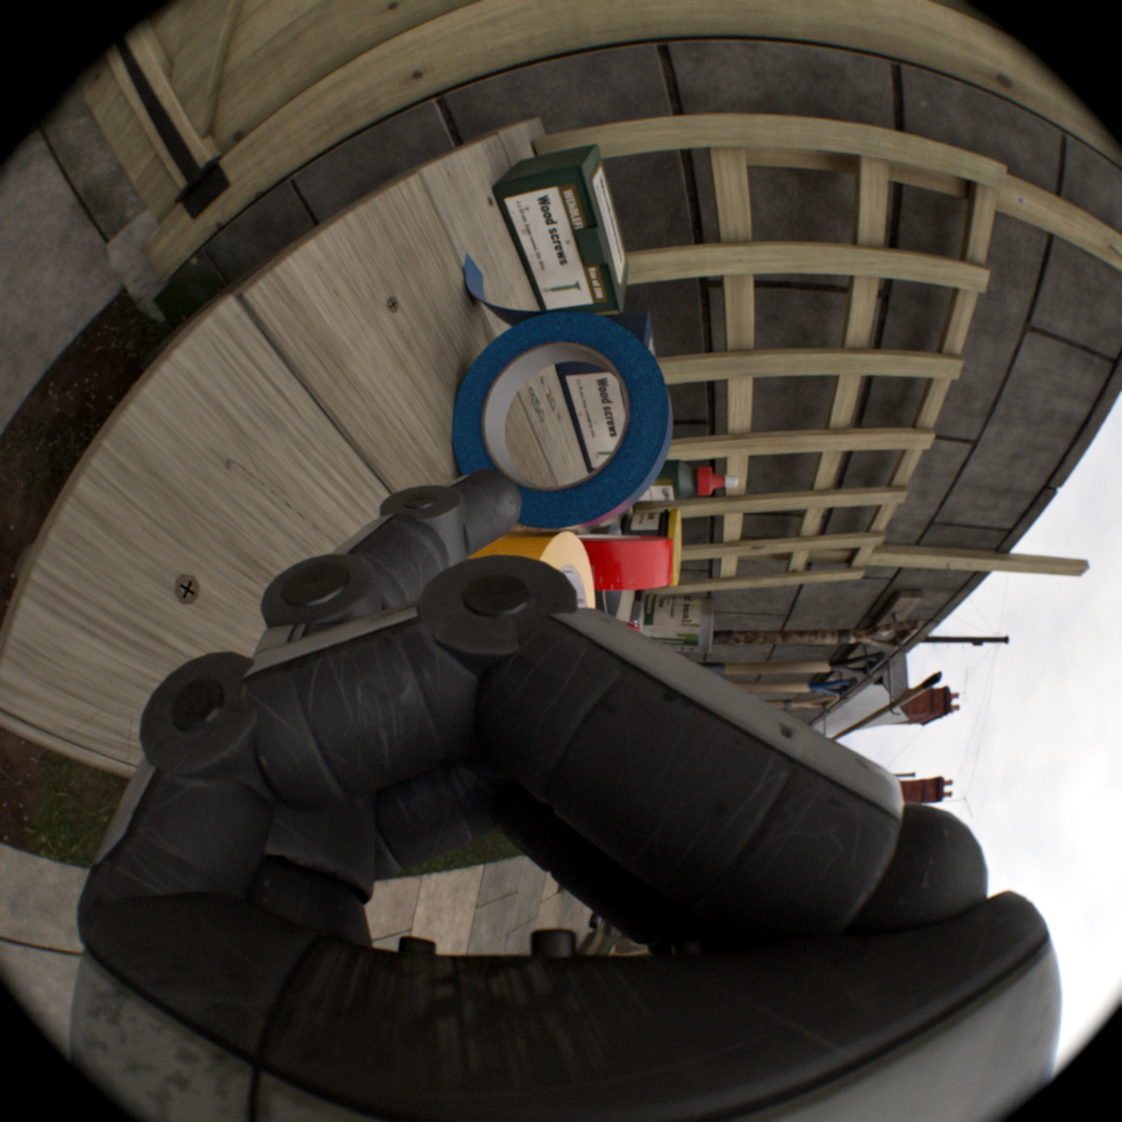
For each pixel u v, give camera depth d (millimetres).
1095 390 280
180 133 221
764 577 830
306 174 322
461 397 198
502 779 54
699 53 187
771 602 1066
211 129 251
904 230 279
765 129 204
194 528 86
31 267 181
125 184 278
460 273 190
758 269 325
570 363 321
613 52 202
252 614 105
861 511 697
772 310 431
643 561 265
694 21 168
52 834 277
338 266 117
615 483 179
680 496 495
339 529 138
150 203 327
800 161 249
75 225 227
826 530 769
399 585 75
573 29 197
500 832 483
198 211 358
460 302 194
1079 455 377
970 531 644
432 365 180
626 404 175
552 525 189
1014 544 616
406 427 169
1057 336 268
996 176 144
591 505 183
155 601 75
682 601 760
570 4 167
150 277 434
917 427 462
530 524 192
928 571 793
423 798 51
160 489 75
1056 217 138
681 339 503
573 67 222
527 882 2379
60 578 50
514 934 2172
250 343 93
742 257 317
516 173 205
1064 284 204
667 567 280
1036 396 357
